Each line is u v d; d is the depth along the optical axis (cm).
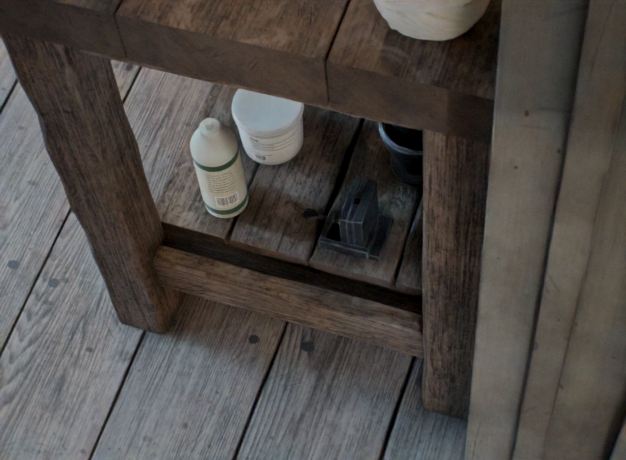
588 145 99.4
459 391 188.7
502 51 95.6
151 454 197.7
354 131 198.6
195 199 194.0
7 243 218.4
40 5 134.0
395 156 186.9
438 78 124.6
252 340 206.4
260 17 129.8
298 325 207.4
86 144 162.2
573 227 109.8
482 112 125.2
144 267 190.0
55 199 222.2
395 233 189.0
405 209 190.9
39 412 202.3
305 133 198.8
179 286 196.0
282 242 189.4
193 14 130.5
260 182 194.8
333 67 126.9
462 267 157.7
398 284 185.1
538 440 150.3
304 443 197.3
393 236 188.8
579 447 151.9
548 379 135.9
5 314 211.5
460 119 127.4
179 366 204.9
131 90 232.9
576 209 107.4
